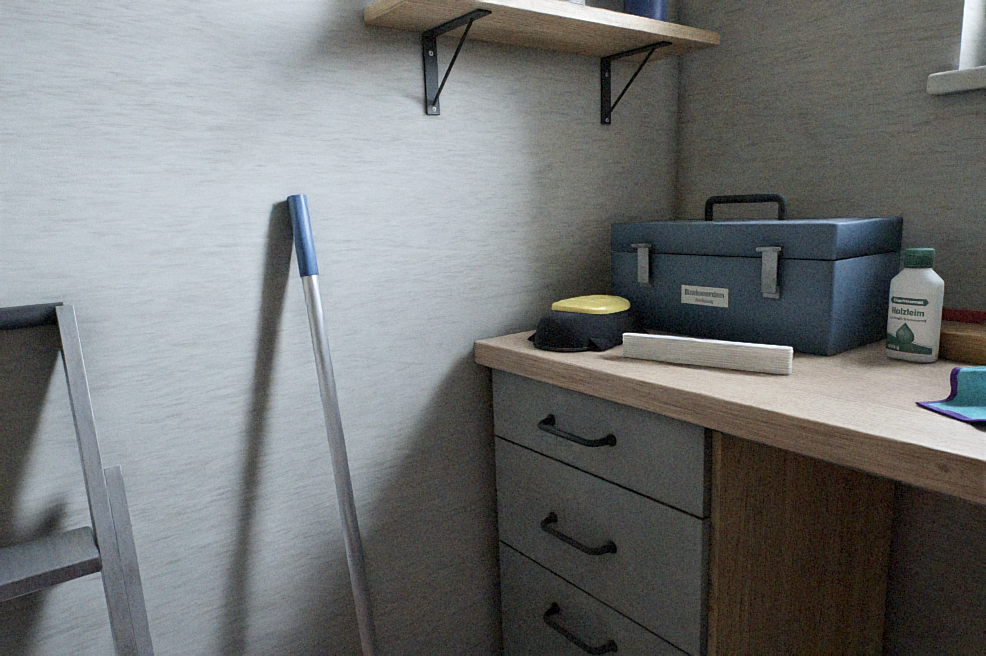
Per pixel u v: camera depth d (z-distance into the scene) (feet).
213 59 2.887
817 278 3.097
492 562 4.221
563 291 4.295
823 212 4.020
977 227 3.410
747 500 2.901
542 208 4.103
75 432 2.640
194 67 2.847
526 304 4.122
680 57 4.654
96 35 2.624
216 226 2.980
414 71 3.468
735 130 4.402
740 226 3.373
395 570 3.787
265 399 3.213
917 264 2.901
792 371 2.885
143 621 2.703
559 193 4.170
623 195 4.516
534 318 4.176
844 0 3.757
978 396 2.293
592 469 3.265
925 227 3.598
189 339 2.972
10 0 2.453
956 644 3.774
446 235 3.711
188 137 2.867
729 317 3.499
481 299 3.911
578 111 4.179
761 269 3.315
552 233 4.177
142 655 2.689
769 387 2.658
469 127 3.712
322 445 3.421
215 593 3.185
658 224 3.781
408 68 3.445
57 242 2.632
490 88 3.764
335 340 3.392
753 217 4.389
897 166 3.664
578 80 4.147
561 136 4.122
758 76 4.223
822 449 2.244
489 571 4.215
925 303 2.889
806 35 3.951
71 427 2.741
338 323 3.390
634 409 2.987
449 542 3.994
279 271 3.175
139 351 2.857
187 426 3.013
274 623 3.386
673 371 2.962
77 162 2.639
